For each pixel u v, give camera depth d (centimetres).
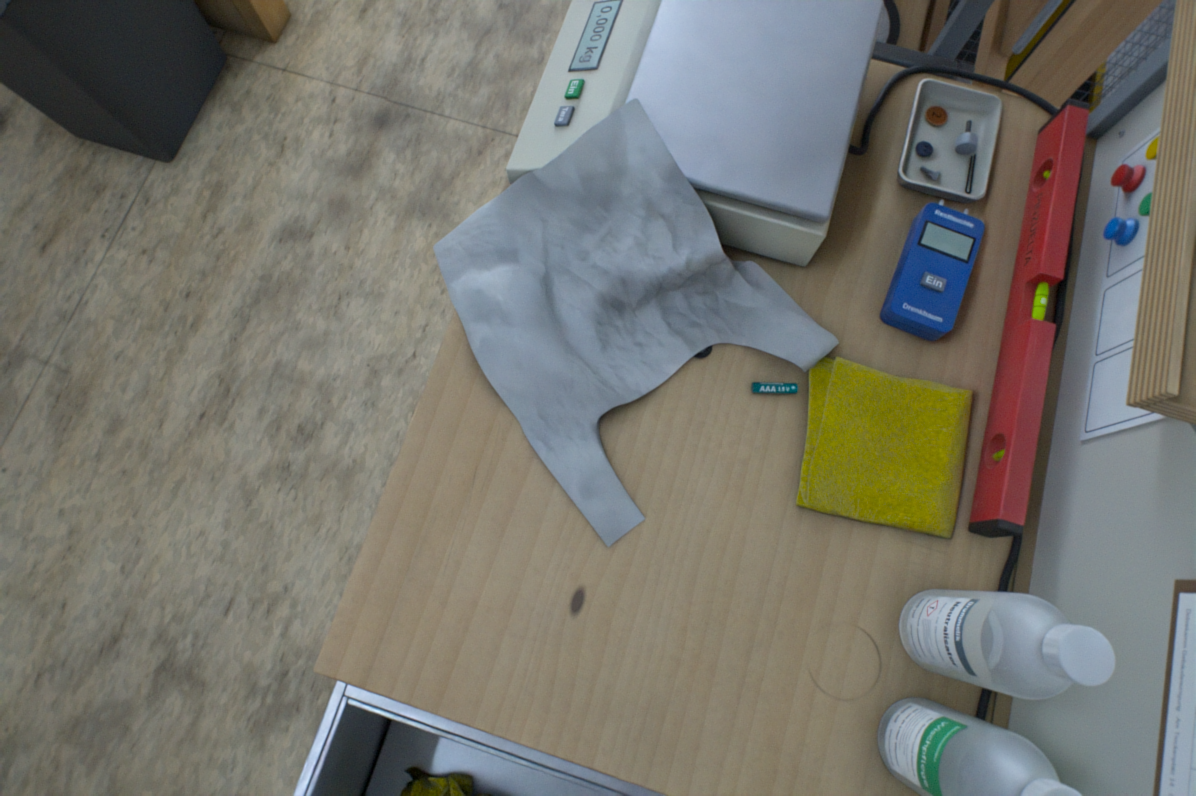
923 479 64.2
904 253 69.7
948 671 55.3
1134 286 60.8
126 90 152.7
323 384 158.6
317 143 174.6
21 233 168.6
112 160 173.6
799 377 68.2
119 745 139.7
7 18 123.8
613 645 62.0
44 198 171.0
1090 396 62.3
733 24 67.1
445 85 178.8
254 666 143.3
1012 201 73.0
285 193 171.1
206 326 162.3
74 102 151.9
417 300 163.8
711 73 65.7
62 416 157.0
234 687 142.3
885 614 62.6
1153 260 39.7
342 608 62.9
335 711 69.1
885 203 73.0
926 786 50.8
